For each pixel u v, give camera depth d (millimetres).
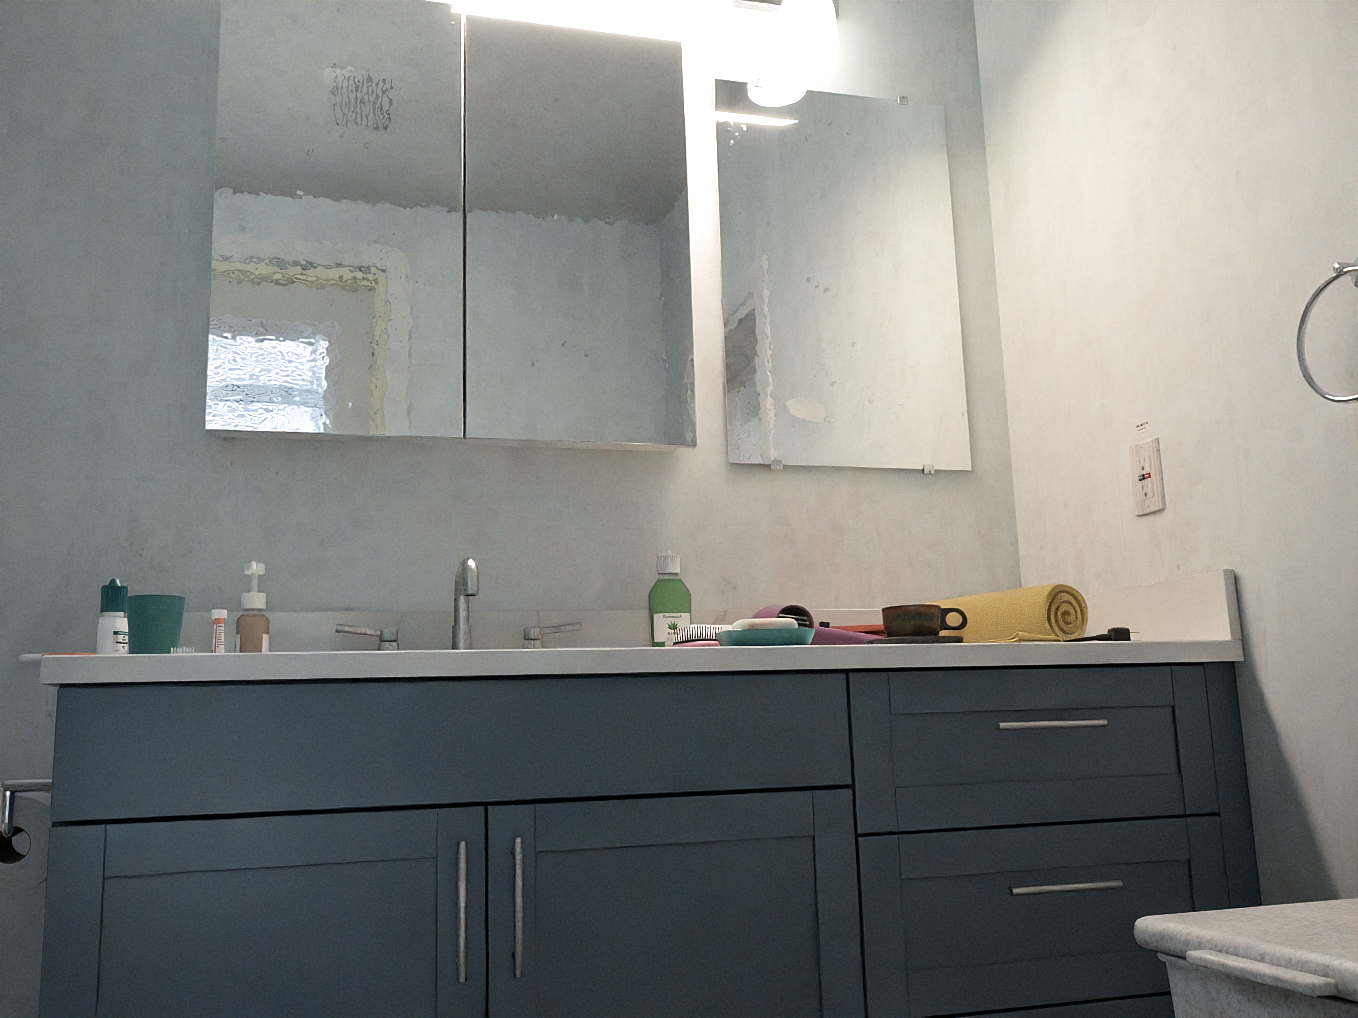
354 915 1358
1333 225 1575
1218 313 1777
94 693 1321
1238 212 1742
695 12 2145
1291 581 1633
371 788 1381
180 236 1966
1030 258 2263
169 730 1335
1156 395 1908
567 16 2129
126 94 1984
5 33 1949
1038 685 1636
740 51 2313
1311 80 1615
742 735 1511
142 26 2011
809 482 2191
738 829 1489
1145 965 1605
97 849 1295
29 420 1855
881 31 2409
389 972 1357
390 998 1353
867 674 1571
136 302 1929
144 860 1306
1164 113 1902
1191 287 1835
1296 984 888
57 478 1851
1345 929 1006
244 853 1334
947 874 1552
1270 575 1670
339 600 1932
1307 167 1619
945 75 2432
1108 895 1615
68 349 1889
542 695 1453
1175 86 1878
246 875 1336
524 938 1397
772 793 1509
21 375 1864
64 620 1819
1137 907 1623
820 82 2349
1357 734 1524
